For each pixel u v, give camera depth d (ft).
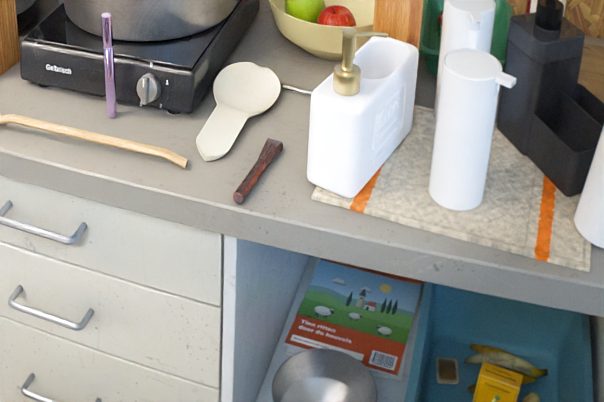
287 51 4.281
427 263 2.893
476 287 2.832
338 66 3.121
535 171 3.185
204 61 3.822
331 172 3.154
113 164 3.513
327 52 4.006
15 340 4.320
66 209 3.794
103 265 3.817
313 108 3.133
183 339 3.760
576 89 3.206
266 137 3.609
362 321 4.620
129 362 3.984
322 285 4.921
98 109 3.908
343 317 4.667
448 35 3.395
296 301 4.884
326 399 4.154
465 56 2.966
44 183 3.610
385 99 3.169
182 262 3.594
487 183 3.156
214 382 3.773
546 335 4.197
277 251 4.244
